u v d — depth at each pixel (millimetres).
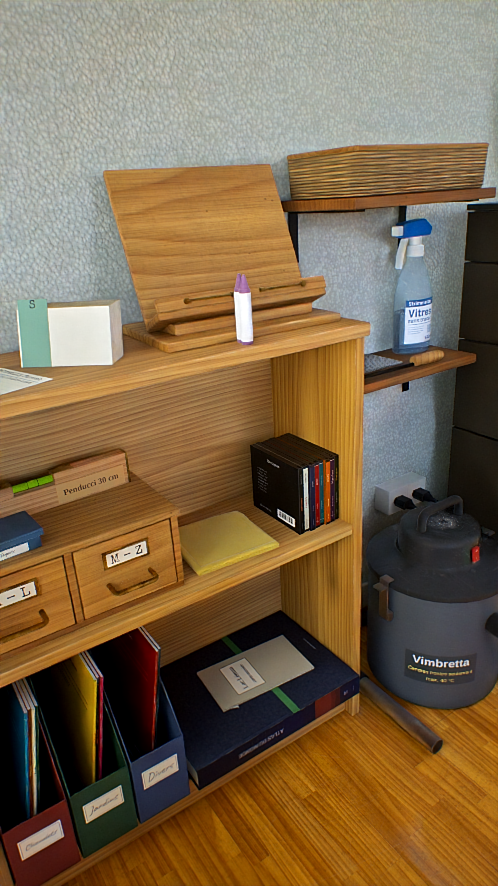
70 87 862
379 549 1286
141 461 1073
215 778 1032
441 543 1172
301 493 1035
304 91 1066
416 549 1199
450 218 1353
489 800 1062
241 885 957
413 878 951
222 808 1079
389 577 1195
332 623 1221
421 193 1016
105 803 916
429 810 1052
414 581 1177
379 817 1046
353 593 1136
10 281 891
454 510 1261
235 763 1049
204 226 954
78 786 1001
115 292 982
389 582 1184
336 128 1123
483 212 1218
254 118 1028
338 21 1063
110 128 907
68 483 920
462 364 1260
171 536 902
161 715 1033
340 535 1074
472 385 1347
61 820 879
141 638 972
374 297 1296
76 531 845
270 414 1203
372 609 1290
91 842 923
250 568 977
